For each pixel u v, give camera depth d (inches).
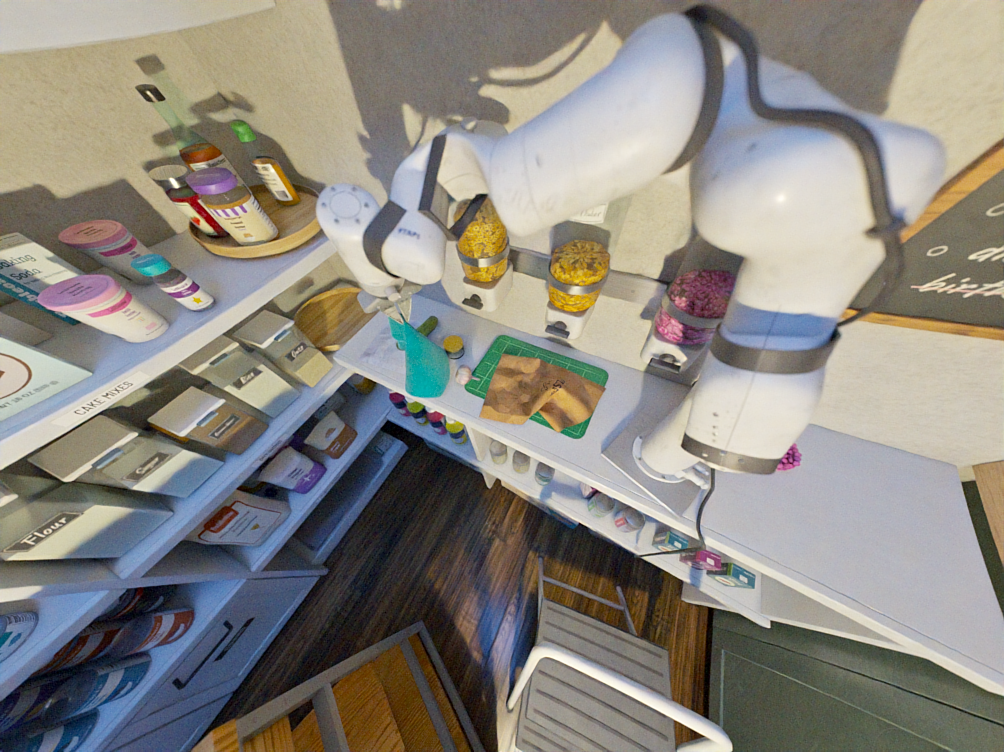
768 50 14.69
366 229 13.78
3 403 21.14
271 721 20.36
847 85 14.59
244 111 32.52
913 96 14.31
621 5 15.54
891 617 21.06
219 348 29.09
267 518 40.01
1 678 26.05
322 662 48.31
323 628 50.39
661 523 38.91
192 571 33.96
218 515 35.63
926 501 24.29
